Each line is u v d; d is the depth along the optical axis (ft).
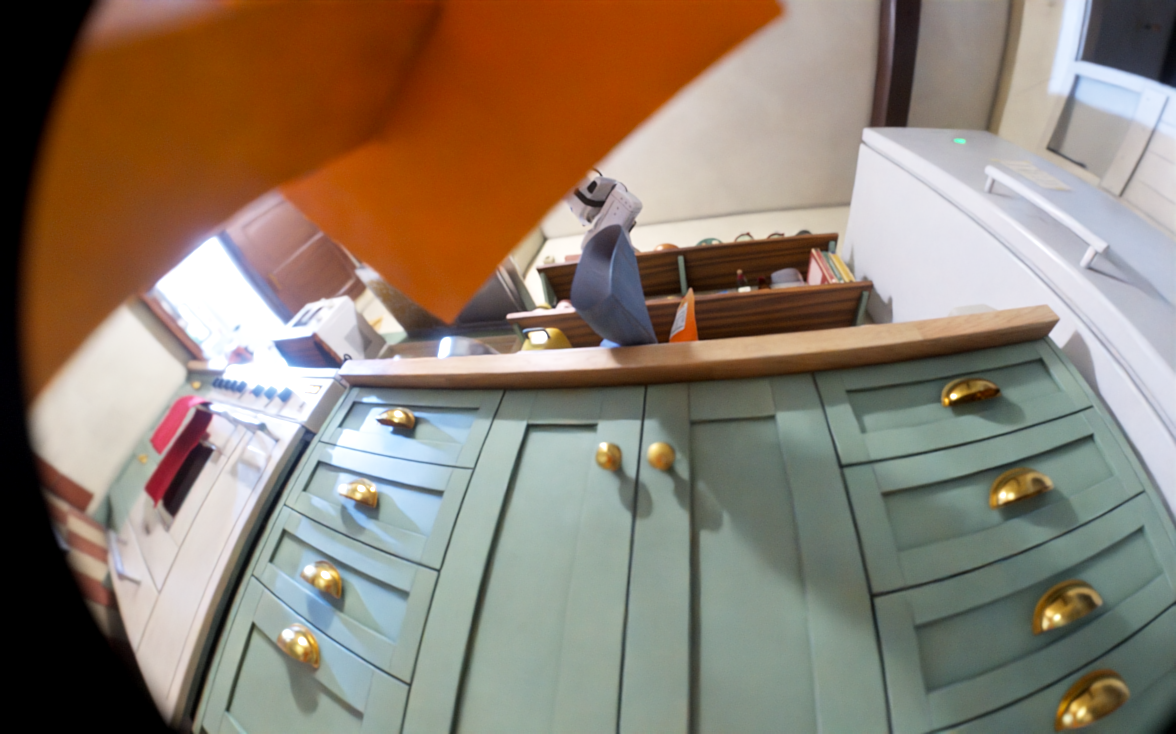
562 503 1.182
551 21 0.403
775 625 0.774
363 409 1.691
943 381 1.277
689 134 5.621
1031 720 0.293
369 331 4.655
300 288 4.882
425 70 0.436
